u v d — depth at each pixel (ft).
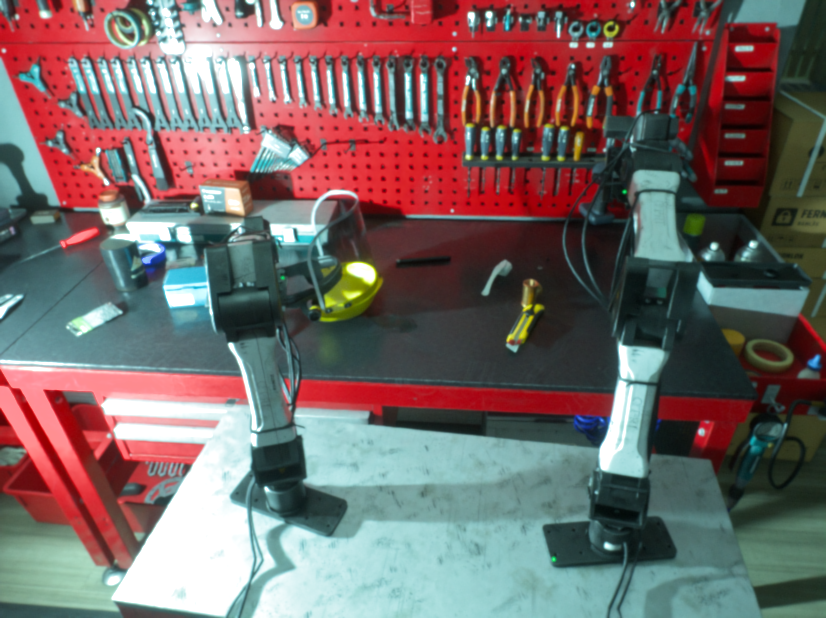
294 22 4.809
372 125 5.382
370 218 5.998
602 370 3.880
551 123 5.228
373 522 3.109
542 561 2.904
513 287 4.761
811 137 4.778
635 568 2.865
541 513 3.137
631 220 2.880
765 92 4.748
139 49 5.175
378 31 4.917
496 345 4.126
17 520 6.439
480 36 4.870
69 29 5.129
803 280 4.471
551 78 5.010
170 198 6.070
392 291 4.744
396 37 4.932
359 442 3.584
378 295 4.698
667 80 4.938
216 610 2.729
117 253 4.607
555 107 5.145
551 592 2.771
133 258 4.709
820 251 5.362
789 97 5.239
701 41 4.747
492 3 4.722
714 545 2.960
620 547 2.835
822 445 7.123
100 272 5.088
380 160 5.569
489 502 3.201
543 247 5.319
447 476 3.355
